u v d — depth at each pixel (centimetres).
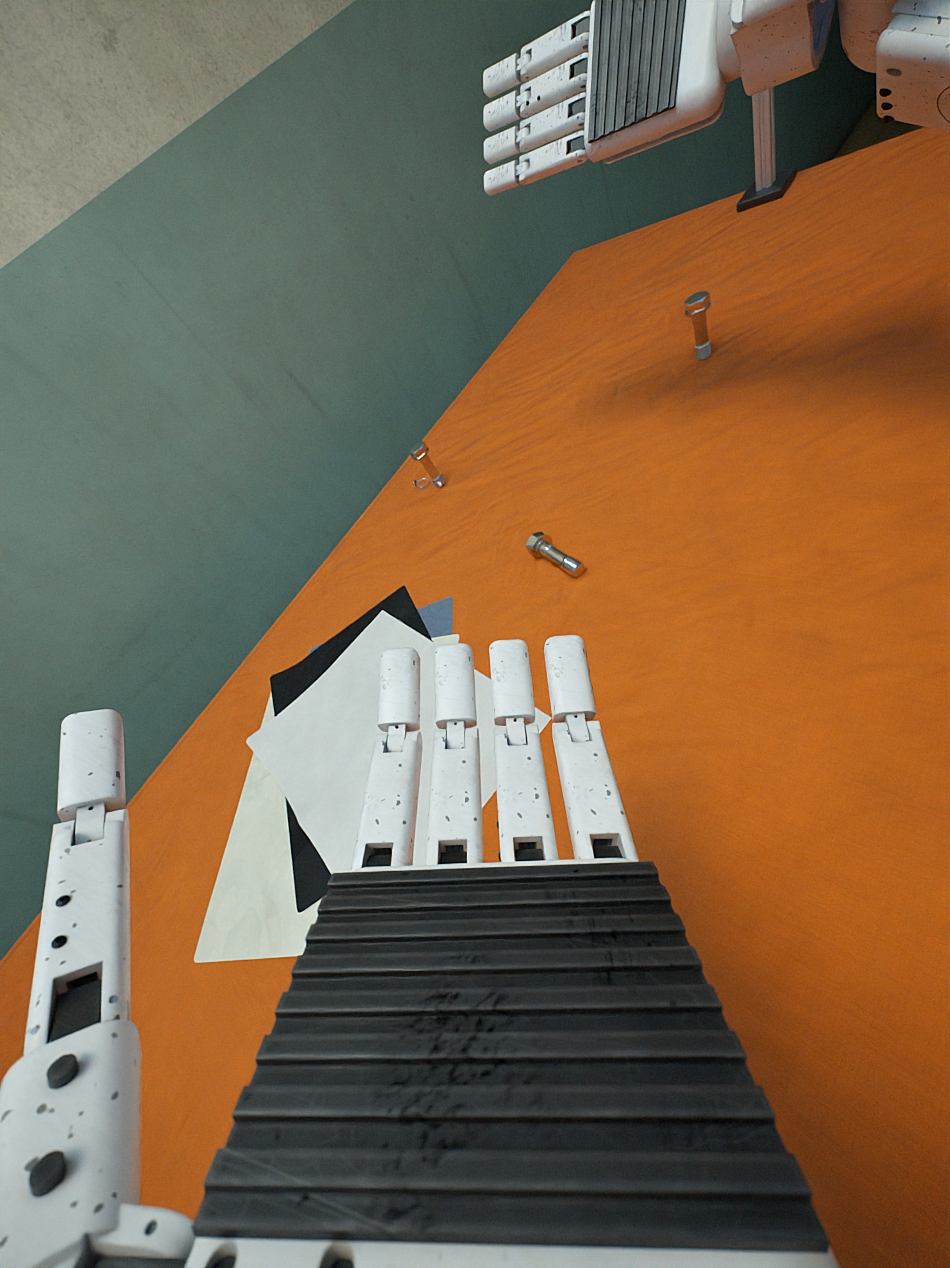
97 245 65.3
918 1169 19.3
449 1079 6.9
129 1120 7.5
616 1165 5.7
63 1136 7.0
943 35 21.7
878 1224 19.1
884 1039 21.6
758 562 37.9
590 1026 7.4
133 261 68.2
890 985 22.4
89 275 65.6
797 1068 22.3
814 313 51.0
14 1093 7.5
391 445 103.9
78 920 10.1
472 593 52.5
